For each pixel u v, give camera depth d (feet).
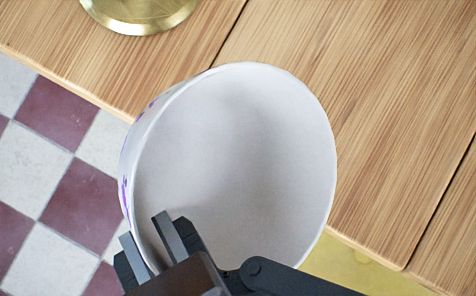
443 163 2.334
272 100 1.530
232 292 1.362
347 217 2.317
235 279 1.372
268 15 2.387
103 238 4.795
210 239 1.580
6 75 4.912
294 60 2.371
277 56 2.372
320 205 1.548
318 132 1.528
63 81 2.373
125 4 2.351
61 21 2.387
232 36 2.380
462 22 2.382
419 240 2.339
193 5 2.375
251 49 2.375
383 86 2.361
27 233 4.800
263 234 1.575
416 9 2.387
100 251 4.786
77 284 4.763
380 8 2.388
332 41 2.377
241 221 1.598
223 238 1.584
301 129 1.542
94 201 4.820
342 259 3.217
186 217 1.577
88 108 4.885
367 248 2.308
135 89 2.363
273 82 1.486
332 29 2.381
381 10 2.387
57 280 4.766
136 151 1.365
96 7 2.365
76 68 2.371
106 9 2.360
